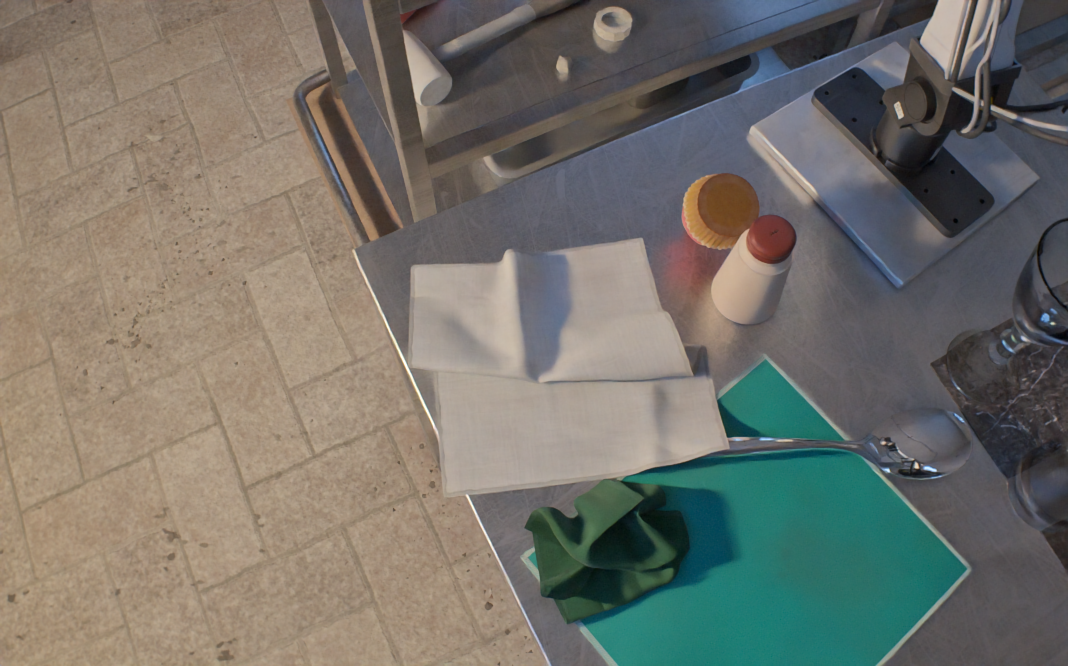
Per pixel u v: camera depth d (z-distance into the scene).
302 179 1.575
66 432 1.372
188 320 1.457
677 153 0.848
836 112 0.843
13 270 1.500
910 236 0.796
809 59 1.697
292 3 1.762
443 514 1.323
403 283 0.789
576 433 0.731
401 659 1.232
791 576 0.680
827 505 0.704
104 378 1.413
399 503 1.329
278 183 1.572
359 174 1.572
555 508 0.687
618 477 0.715
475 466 0.719
